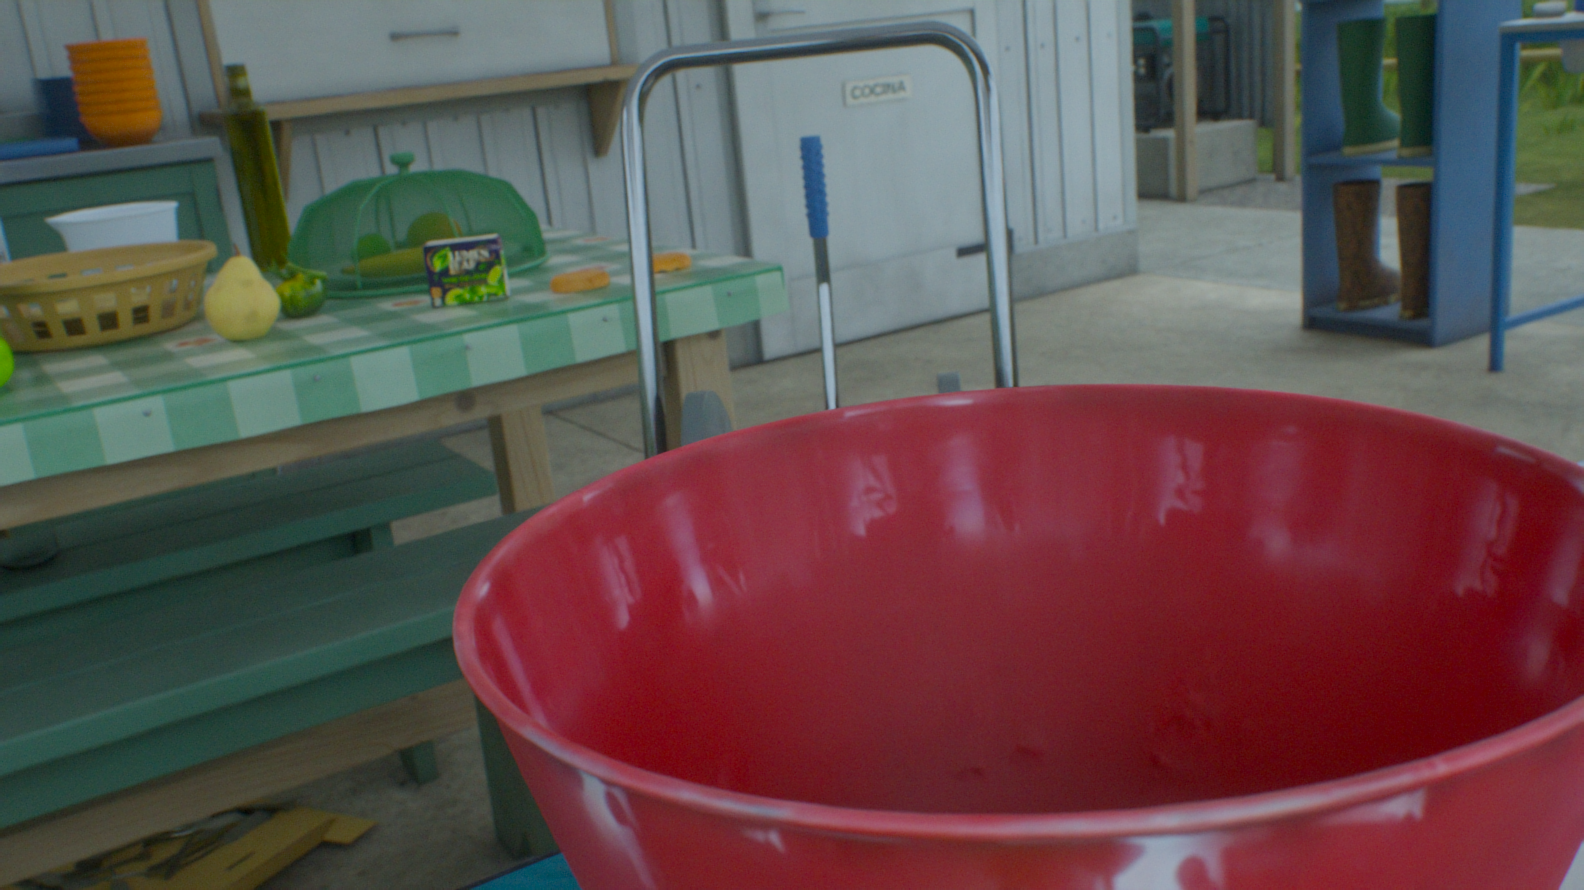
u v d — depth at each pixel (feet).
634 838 0.931
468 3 13.000
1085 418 1.641
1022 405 1.655
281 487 7.174
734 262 5.930
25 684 5.114
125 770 5.288
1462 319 13.310
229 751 5.474
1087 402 1.639
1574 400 11.310
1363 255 13.847
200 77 11.974
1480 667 1.330
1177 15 22.354
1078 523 1.650
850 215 15.449
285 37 12.251
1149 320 15.376
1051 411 1.650
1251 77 24.486
